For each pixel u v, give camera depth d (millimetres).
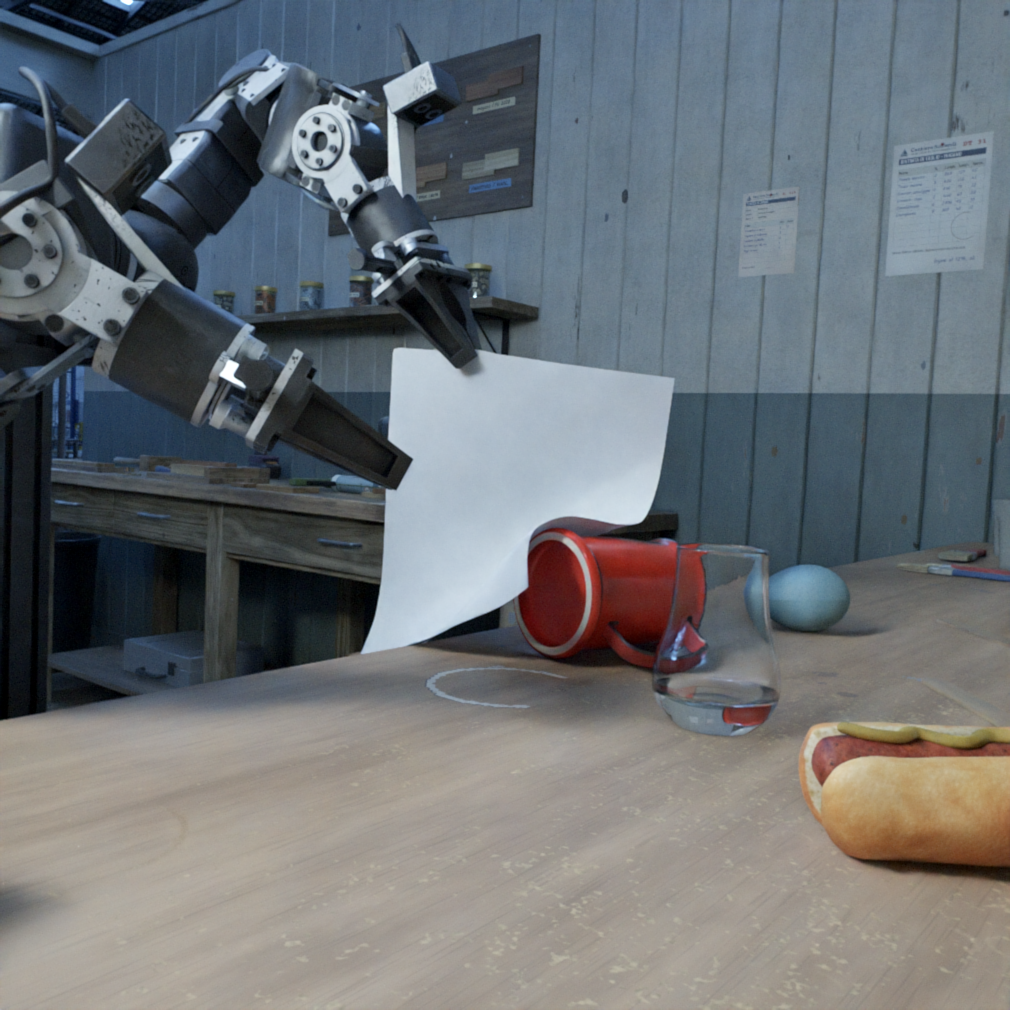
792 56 2374
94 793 396
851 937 306
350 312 3039
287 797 402
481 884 331
